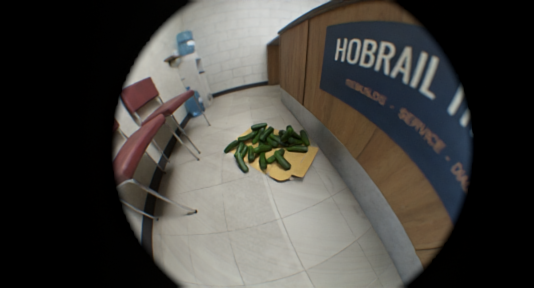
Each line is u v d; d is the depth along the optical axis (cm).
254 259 30.0
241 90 189.6
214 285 14.3
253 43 129.4
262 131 78.7
